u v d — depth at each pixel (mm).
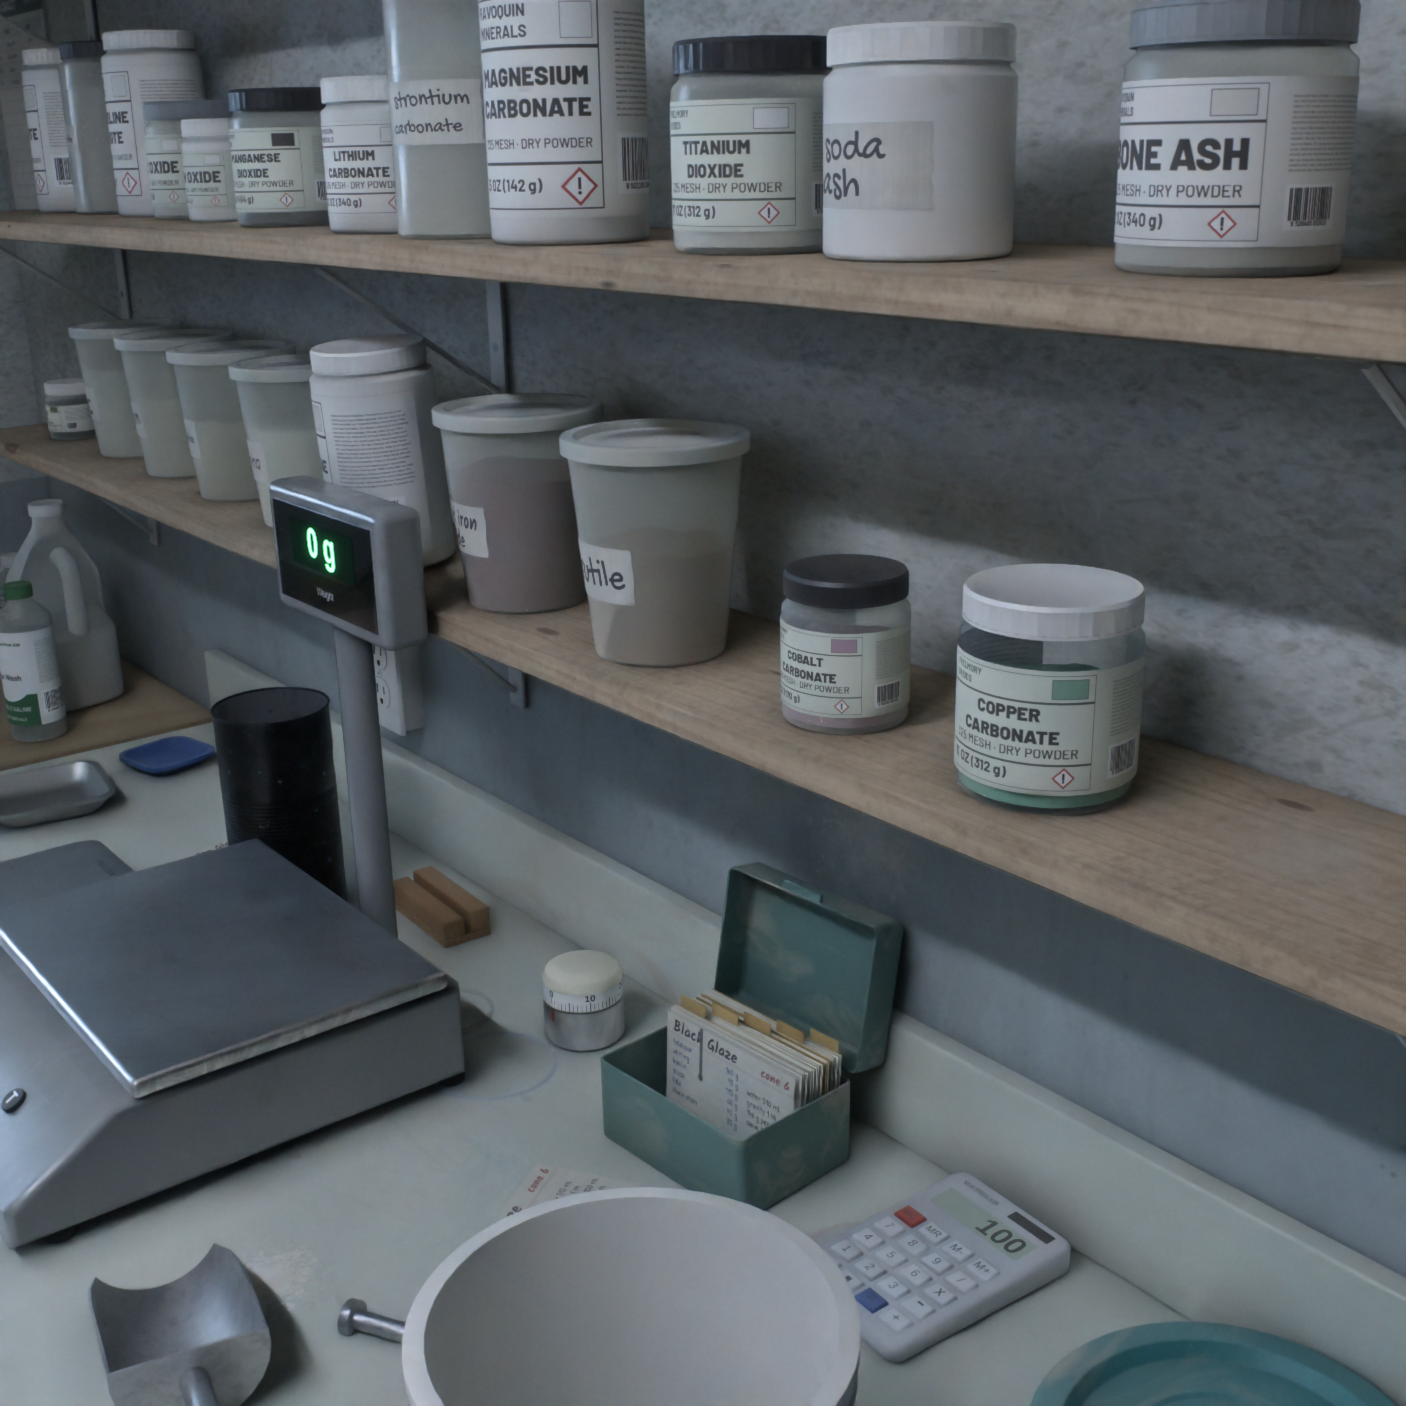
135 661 2256
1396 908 699
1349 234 759
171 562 2063
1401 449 762
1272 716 848
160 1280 1009
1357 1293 857
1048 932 1007
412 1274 1011
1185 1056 943
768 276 767
